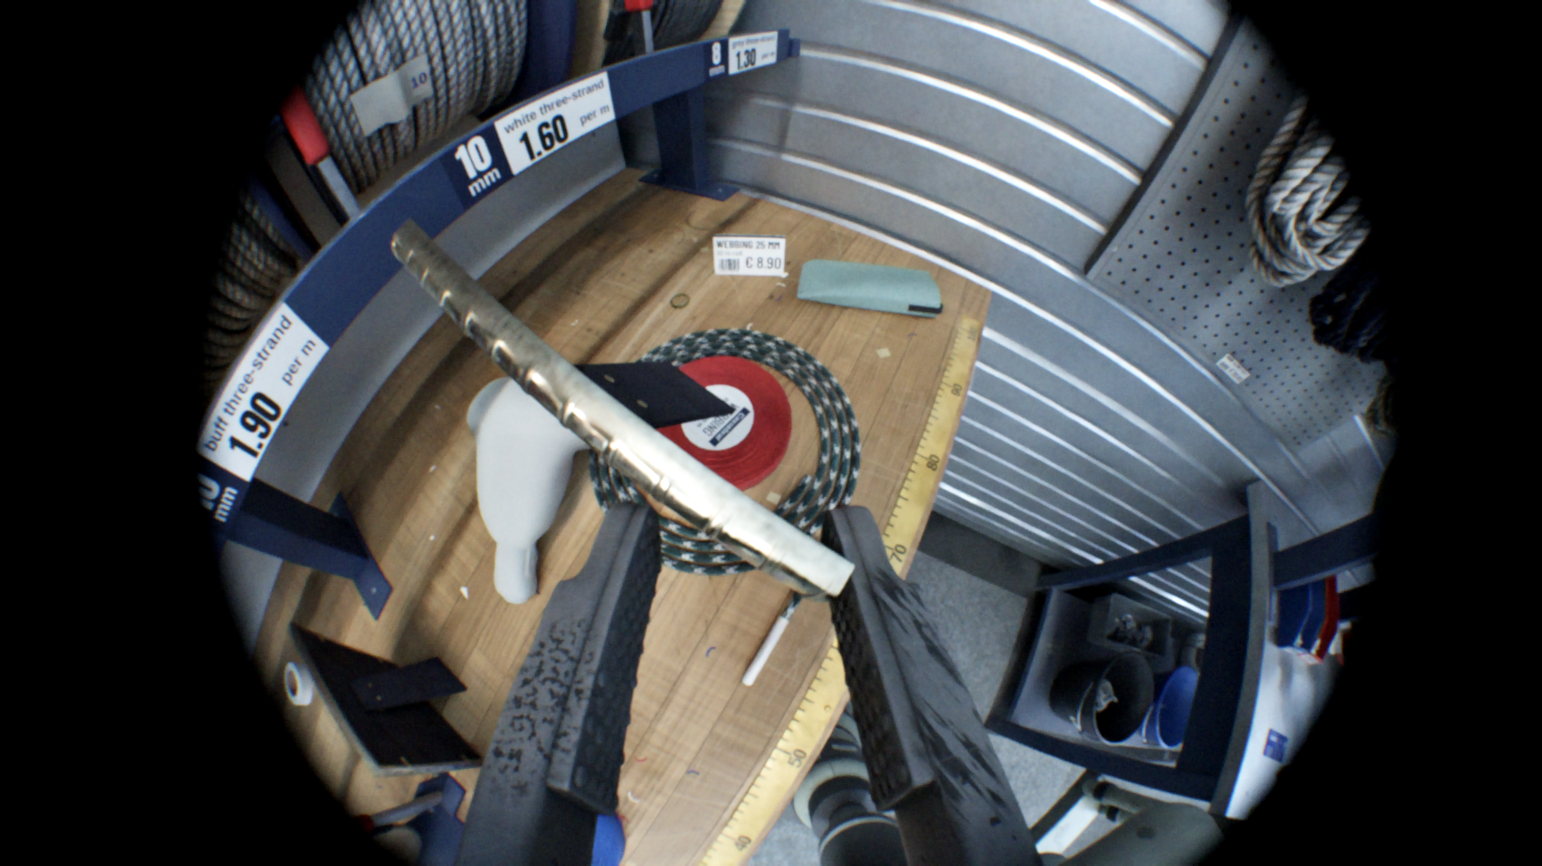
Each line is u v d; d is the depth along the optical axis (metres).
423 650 0.217
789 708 0.251
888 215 0.518
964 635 1.056
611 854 0.147
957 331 0.454
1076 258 0.412
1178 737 0.546
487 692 0.216
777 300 0.453
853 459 0.355
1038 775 0.785
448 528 0.283
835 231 0.537
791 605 0.286
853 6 0.282
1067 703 0.752
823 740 0.238
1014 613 1.092
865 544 0.078
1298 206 0.104
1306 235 0.114
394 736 0.108
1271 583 0.285
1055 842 0.156
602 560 0.066
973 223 0.463
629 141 0.588
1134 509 0.721
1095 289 0.430
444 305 0.064
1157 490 0.626
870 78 0.357
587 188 0.570
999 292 0.527
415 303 0.364
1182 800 0.562
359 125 0.090
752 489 0.339
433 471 0.308
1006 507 1.014
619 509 0.081
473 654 0.230
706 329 0.424
